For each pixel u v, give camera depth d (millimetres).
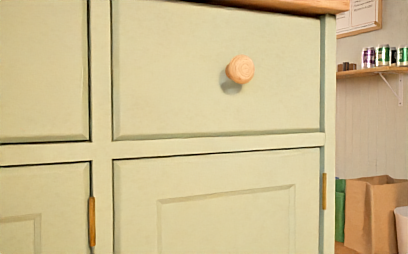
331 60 500
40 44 349
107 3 373
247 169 450
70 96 361
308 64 484
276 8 469
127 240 389
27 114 346
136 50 387
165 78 402
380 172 2158
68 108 361
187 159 418
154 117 398
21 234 352
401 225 1720
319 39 491
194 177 420
